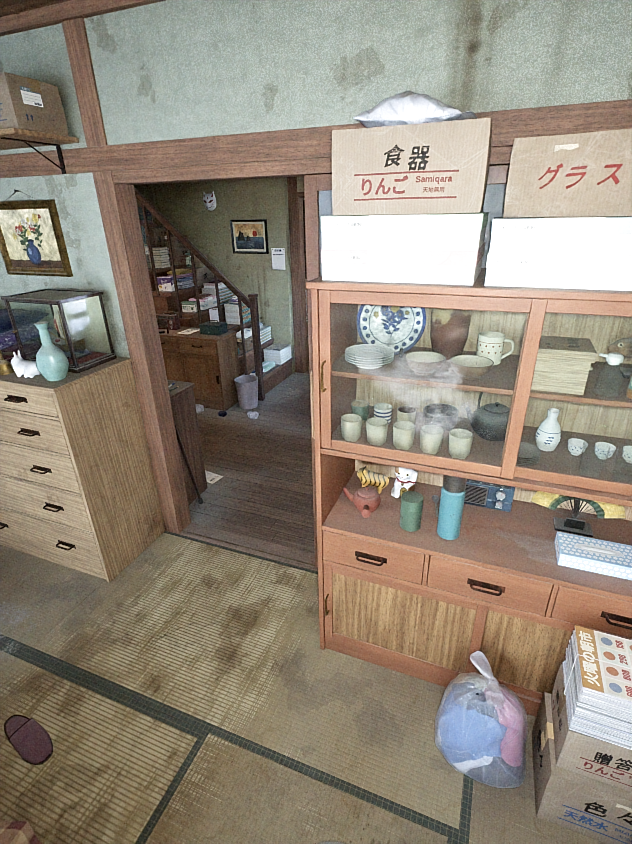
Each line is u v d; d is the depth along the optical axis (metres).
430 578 1.568
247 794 1.462
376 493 1.710
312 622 2.067
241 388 4.207
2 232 2.205
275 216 4.551
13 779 1.515
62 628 2.064
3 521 2.455
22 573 2.388
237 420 4.083
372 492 1.700
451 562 1.508
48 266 2.186
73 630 2.053
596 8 1.168
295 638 1.991
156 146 1.738
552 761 1.320
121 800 1.454
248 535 2.631
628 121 1.222
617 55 1.189
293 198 4.471
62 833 1.380
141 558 2.473
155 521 2.585
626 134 0.957
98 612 2.143
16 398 1.973
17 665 1.899
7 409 2.032
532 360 1.165
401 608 1.685
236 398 4.436
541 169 1.038
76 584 2.309
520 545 1.536
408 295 1.212
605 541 1.478
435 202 1.135
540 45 1.235
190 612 2.132
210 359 4.097
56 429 1.961
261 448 3.592
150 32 1.591
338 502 1.783
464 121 1.050
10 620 2.111
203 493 3.033
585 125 1.258
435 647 1.702
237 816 1.409
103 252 2.047
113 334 2.225
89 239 2.047
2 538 2.561
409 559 1.568
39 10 1.674
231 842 1.352
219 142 1.644
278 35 1.452
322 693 1.762
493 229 1.096
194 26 1.532
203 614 2.120
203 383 4.245
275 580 2.306
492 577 1.473
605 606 1.367
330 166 1.548
